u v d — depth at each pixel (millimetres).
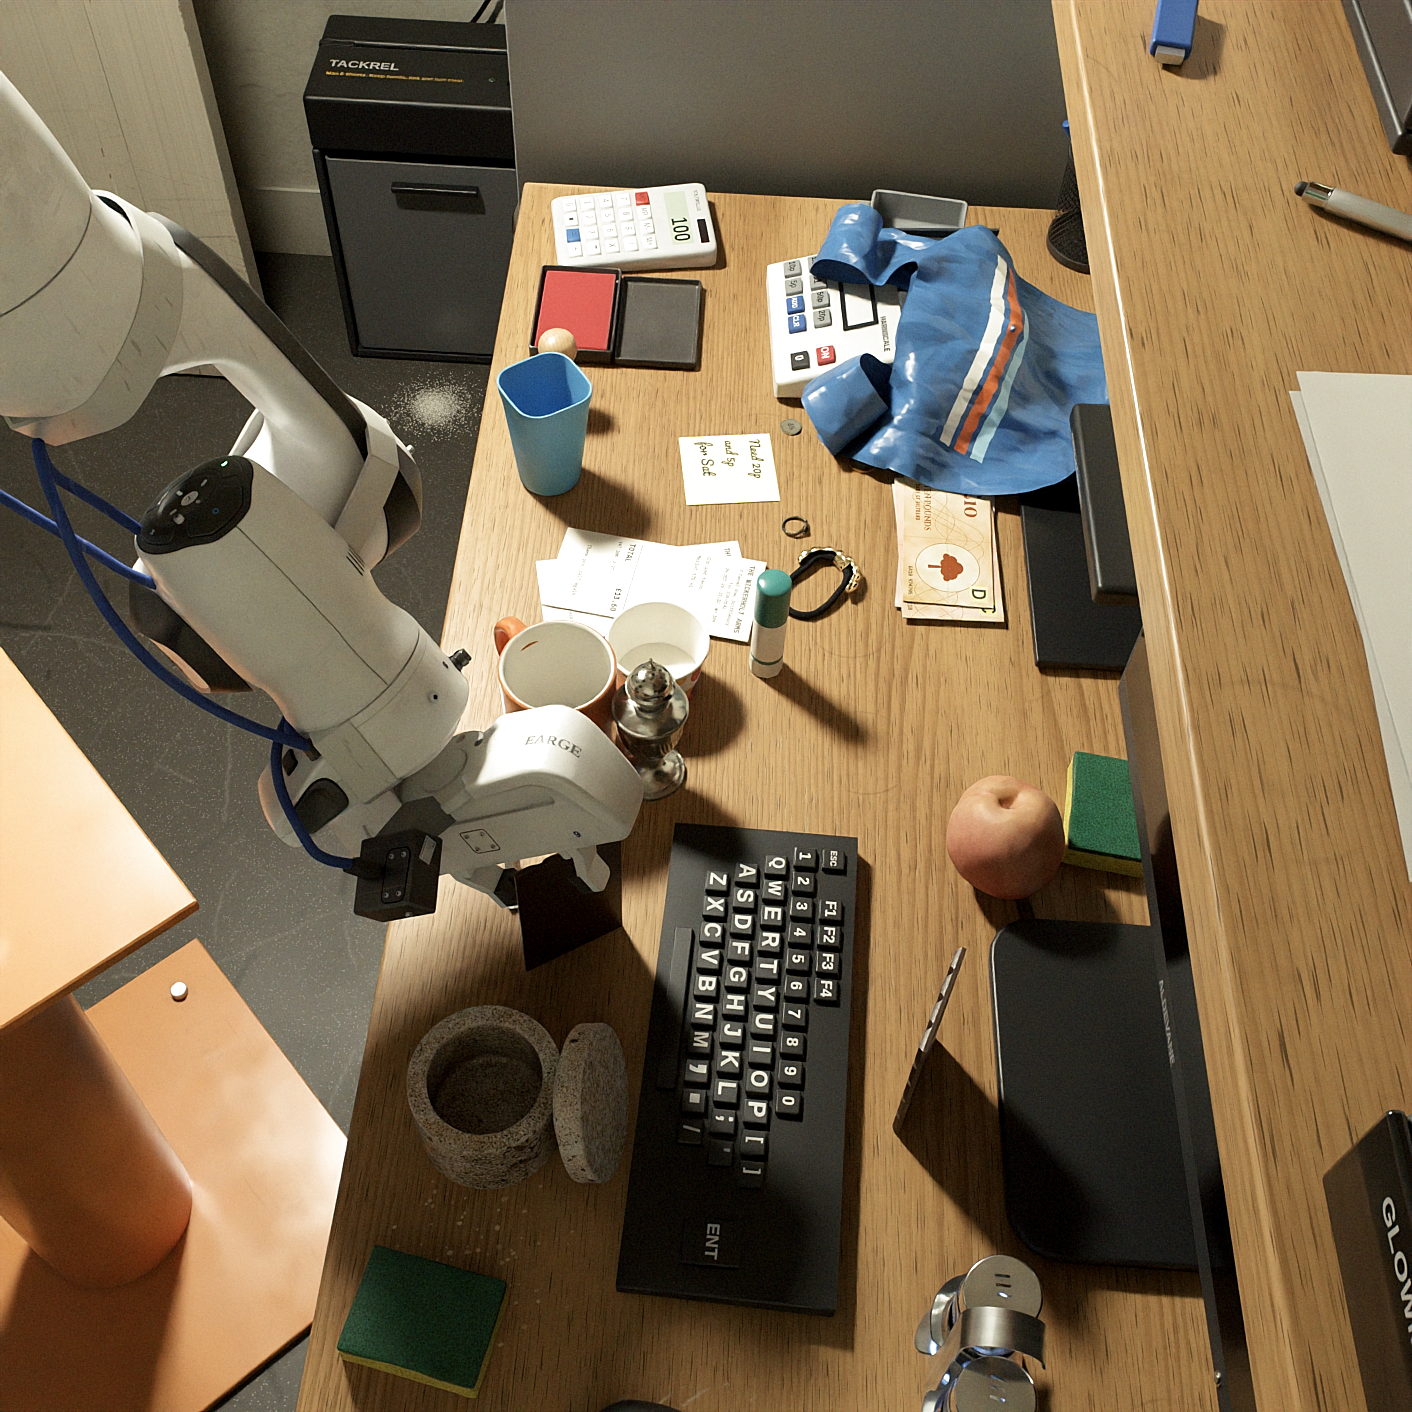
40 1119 1301
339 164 2166
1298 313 613
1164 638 524
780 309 1375
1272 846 470
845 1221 931
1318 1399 379
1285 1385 383
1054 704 1159
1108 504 1148
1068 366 1342
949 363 1275
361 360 2442
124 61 1988
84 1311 1592
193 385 2401
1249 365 595
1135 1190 932
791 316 1360
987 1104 976
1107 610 1199
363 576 820
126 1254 1557
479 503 1265
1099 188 660
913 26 1400
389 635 828
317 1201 1660
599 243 1436
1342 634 518
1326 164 669
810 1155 938
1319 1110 422
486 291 2326
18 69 2017
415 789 904
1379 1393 366
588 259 1426
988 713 1153
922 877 1070
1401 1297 358
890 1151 957
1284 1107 422
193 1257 1624
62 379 694
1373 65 692
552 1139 934
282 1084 1735
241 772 1990
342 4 2245
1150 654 540
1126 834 1066
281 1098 1726
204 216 2168
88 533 2220
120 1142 1436
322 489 876
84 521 2233
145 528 790
